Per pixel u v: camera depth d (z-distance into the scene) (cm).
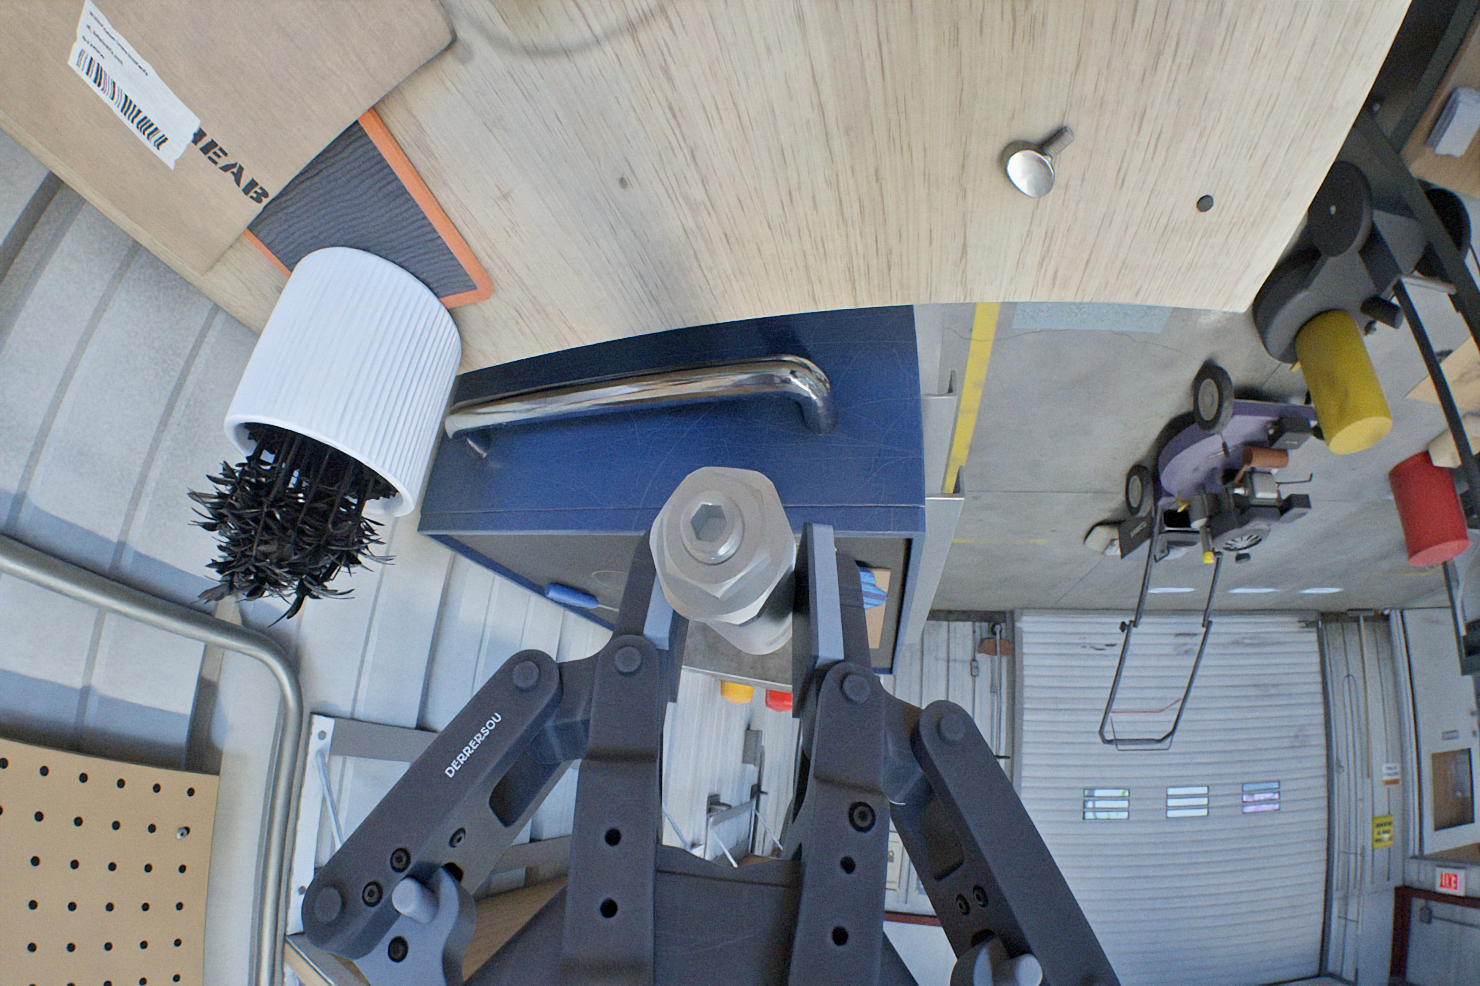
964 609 403.0
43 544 16.6
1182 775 294.9
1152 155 12.8
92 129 12.2
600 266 23.8
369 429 22.0
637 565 11.4
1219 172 12.0
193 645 26.4
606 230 21.7
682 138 17.2
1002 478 209.7
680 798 113.9
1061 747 339.7
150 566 23.5
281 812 30.5
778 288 23.8
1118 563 268.3
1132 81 11.0
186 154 14.9
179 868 21.9
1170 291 17.5
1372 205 45.8
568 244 22.7
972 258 19.7
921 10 11.5
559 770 9.8
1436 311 59.9
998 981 6.0
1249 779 269.6
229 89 12.8
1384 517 145.4
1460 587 111.1
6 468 14.2
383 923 6.1
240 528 18.9
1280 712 270.2
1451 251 29.9
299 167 16.9
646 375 32.9
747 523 9.0
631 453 38.9
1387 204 51.1
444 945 6.3
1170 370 126.7
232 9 10.1
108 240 18.4
